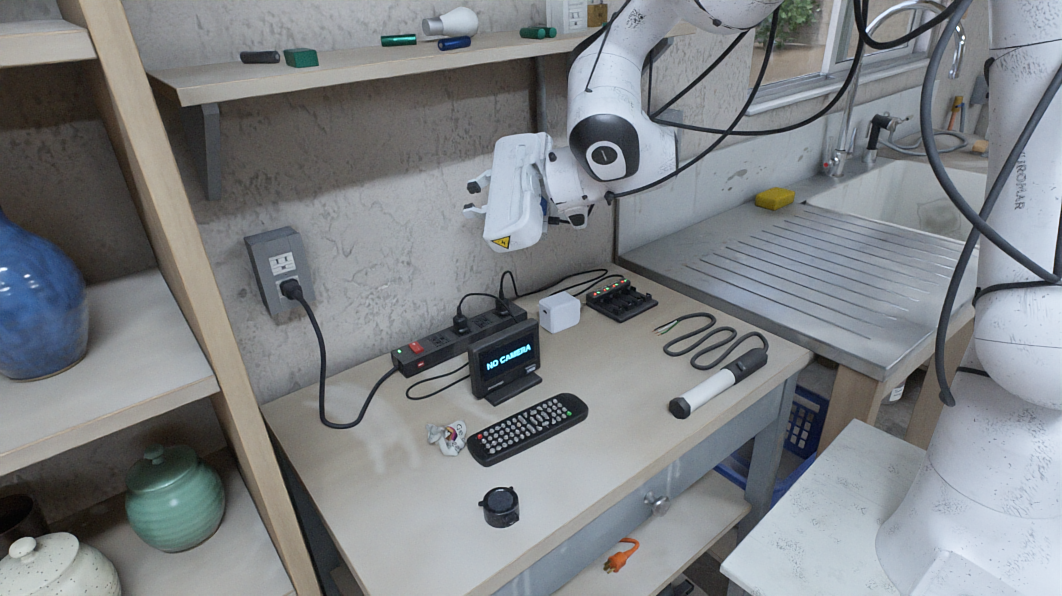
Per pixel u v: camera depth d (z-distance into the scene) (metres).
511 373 0.954
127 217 0.769
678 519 1.182
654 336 1.086
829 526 0.669
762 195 1.623
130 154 0.496
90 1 0.404
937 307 1.133
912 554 0.580
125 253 0.782
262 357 0.953
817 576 0.615
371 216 0.985
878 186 1.927
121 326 0.643
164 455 0.744
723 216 1.592
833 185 1.773
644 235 1.440
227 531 0.787
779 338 1.063
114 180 0.746
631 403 0.921
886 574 0.613
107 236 0.763
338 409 0.940
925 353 1.147
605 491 0.767
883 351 1.014
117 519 0.813
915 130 2.260
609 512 0.808
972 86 2.515
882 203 1.999
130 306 0.683
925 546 0.562
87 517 0.818
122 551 0.766
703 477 1.277
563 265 1.319
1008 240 0.419
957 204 0.352
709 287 1.243
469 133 1.046
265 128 0.835
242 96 0.606
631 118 0.705
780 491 1.412
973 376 0.524
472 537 0.713
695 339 1.072
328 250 0.958
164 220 0.478
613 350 1.052
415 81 0.949
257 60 0.719
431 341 1.042
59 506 0.841
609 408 0.913
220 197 0.794
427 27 0.841
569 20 0.902
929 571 0.555
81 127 0.707
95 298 0.705
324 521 0.757
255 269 0.874
